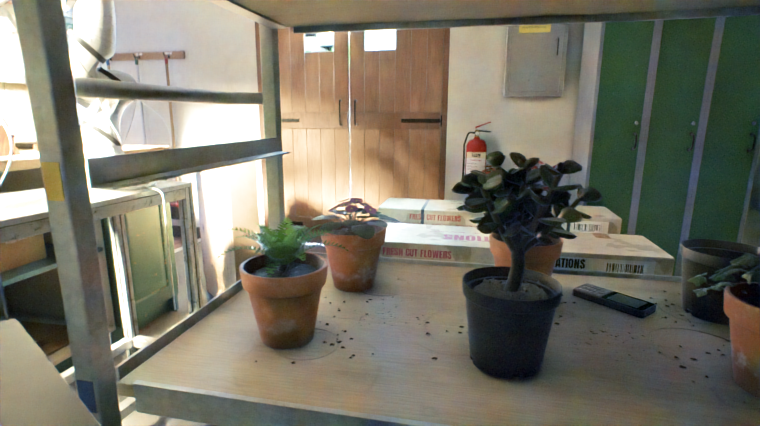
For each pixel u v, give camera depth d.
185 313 2.464
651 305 0.720
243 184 2.307
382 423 0.456
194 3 3.544
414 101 3.362
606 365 0.571
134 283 2.134
